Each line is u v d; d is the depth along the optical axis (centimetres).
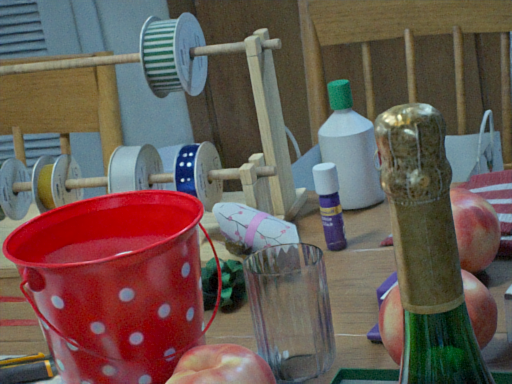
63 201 137.8
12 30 355.1
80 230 107.5
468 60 319.5
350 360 106.4
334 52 329.2
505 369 100.4
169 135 352.1
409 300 61.6
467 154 170.8
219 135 347.6
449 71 321.9
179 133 351.0
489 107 321.0
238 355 92.9
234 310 120.3
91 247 108.1
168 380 92.8
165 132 352.1
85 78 161.5
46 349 119.0
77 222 107.3
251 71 134.0
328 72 331.6
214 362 93.5
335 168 127.8
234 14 333.5
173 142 352.5
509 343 104.5
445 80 323.1
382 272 123.0
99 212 107.8
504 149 182.4
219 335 115.5
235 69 339.1
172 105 348.5
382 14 186.2
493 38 314.3
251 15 332.2
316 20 189.1
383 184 60.2
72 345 97.7
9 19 354.7
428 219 59.8
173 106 348.5
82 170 364.5
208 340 114.9
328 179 127.5
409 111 58.9
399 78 326.5
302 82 334.8
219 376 90.4
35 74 164.7
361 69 328.7
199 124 346.7
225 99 343.1
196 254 99.6
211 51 136.5
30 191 140.6
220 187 136.2
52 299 96.2
